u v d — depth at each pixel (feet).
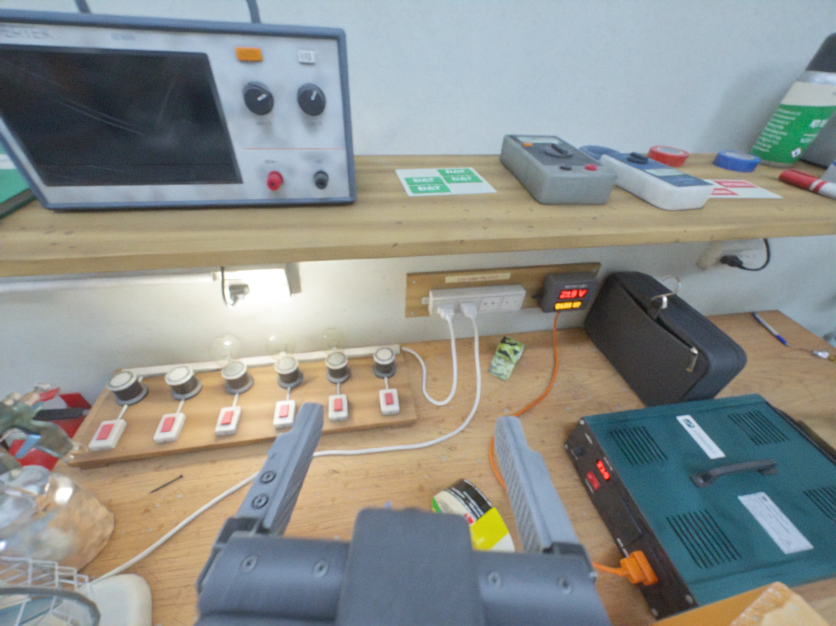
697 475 1.722
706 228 1.258
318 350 2.748
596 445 1.851
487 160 1.770
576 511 1.896
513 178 1.577
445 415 2.322
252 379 2.331
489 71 1.700
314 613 0.292
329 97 1.029
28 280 1.991
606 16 1.635
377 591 0.248
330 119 1.067
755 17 1.745
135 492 1.873
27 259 0.924
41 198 1.067
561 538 0.410
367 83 1.647
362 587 0.250
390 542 0.281
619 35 1.694
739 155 1.867
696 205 1.369
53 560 1.482
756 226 1.292
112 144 1.013
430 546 0.280
